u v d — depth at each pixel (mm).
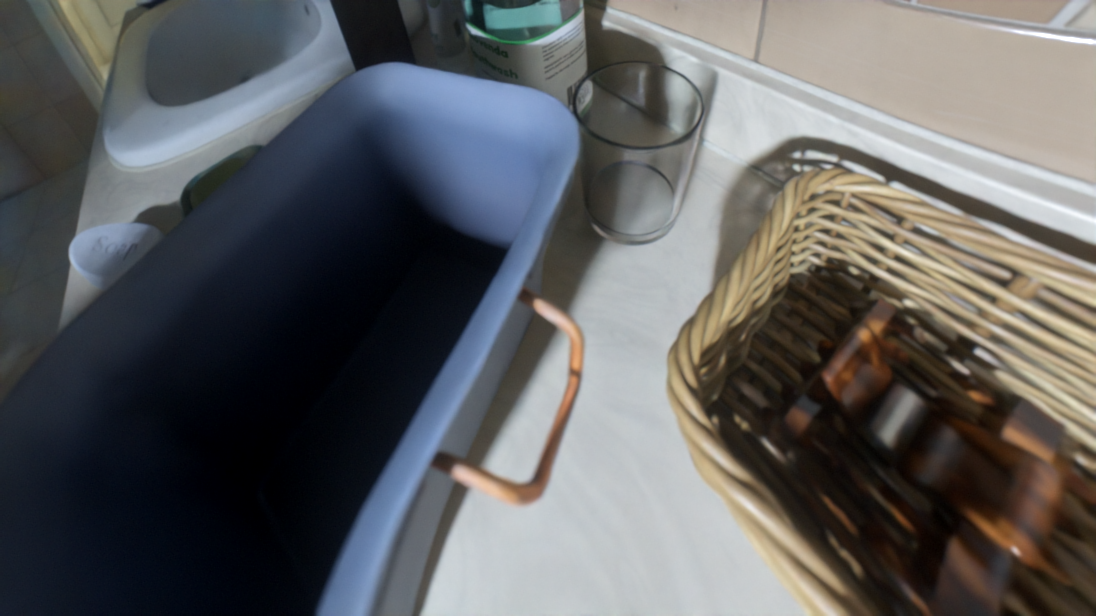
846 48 199
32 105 1705
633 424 165
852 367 135
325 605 74
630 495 147
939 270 152
